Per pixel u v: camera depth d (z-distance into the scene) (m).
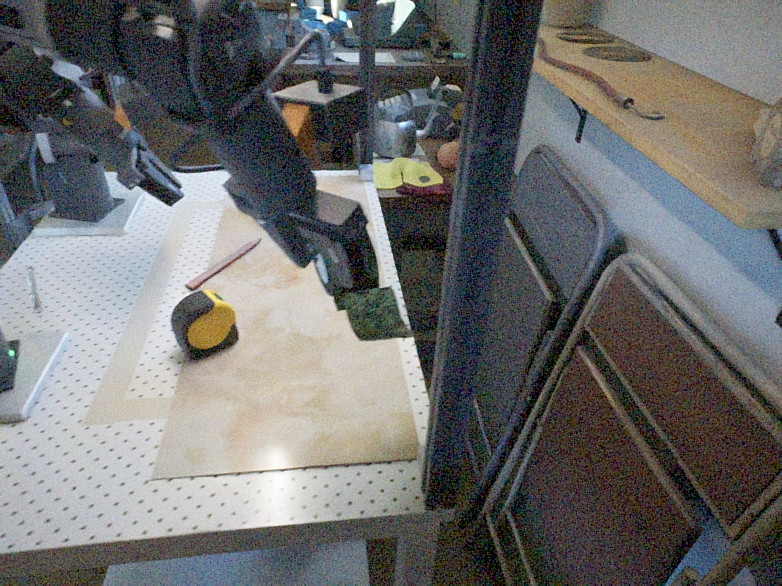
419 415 0.655
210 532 0.529
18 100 0.674
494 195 0.365
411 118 1.702
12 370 0.667
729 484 0.695
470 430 1.647
